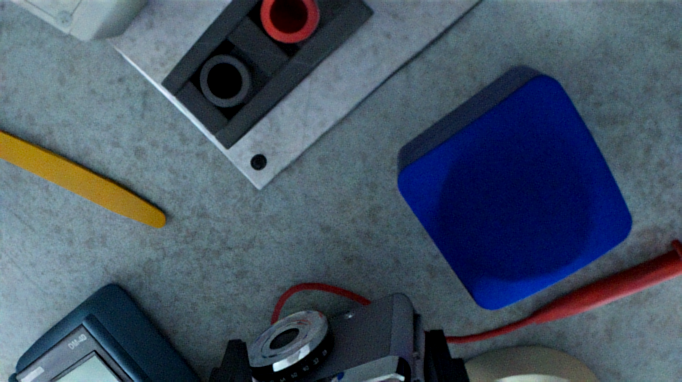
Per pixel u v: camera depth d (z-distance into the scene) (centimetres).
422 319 23.7
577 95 15.1
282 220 23.7
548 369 20.3
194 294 28.1
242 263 25.9
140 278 28.9
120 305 28.4
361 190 21.3
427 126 18.5
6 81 24.4
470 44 15.9
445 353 18.4
